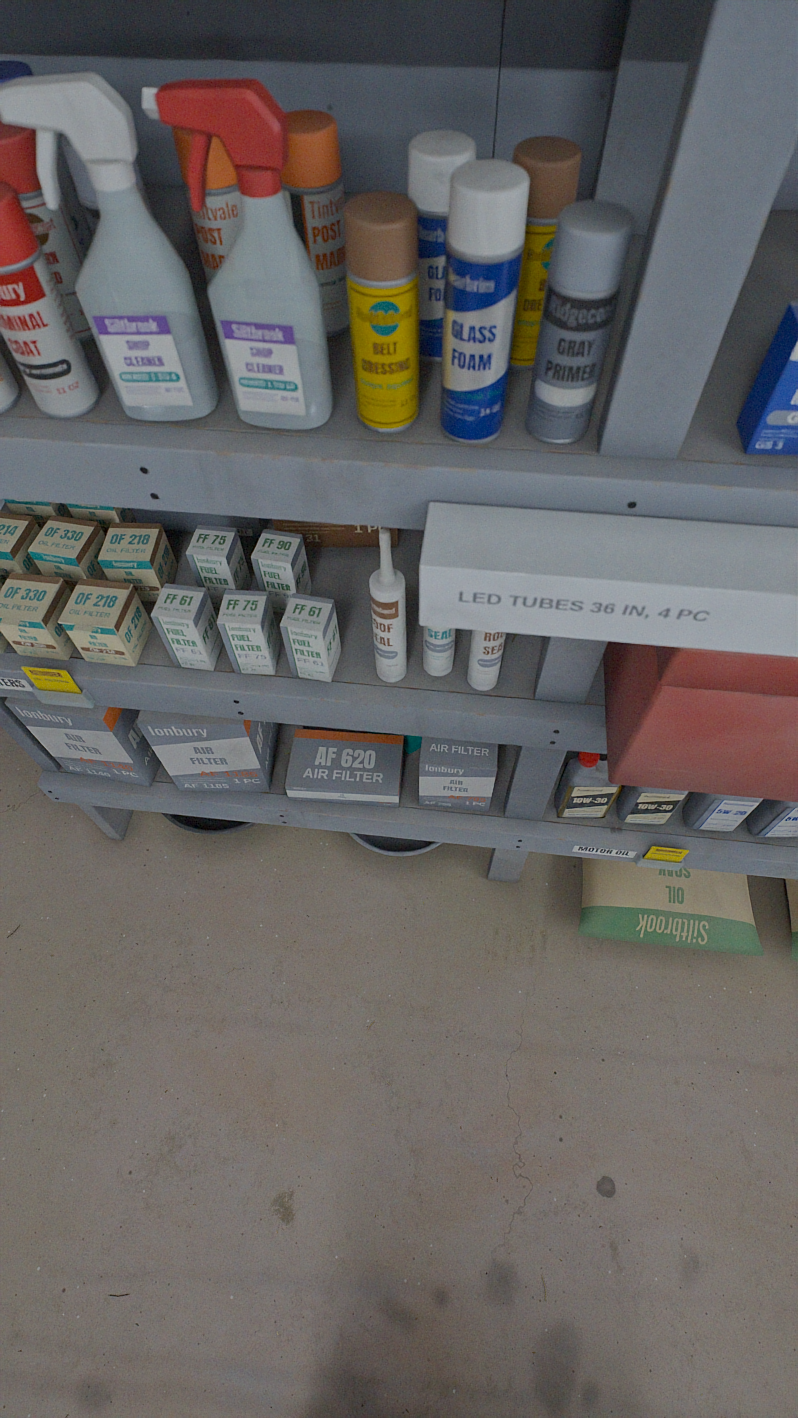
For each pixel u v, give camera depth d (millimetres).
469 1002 1716
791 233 976
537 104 948
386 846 1923
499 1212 1494
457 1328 1396
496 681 1138
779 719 855
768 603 694
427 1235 1475
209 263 788
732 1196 1505
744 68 470
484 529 733
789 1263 1444
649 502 730
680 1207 1496
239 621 1053
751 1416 1325
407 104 964
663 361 643
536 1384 1351
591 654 1015
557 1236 1472
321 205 737
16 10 928
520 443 744
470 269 598
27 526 1207
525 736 1155
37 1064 1654
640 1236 1470
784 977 1739
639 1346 1379
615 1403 1336
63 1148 1564
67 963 1775
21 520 1210
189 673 1162
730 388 791
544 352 673
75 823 1976
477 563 708
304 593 1218
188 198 742
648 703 867
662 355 638
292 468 746
